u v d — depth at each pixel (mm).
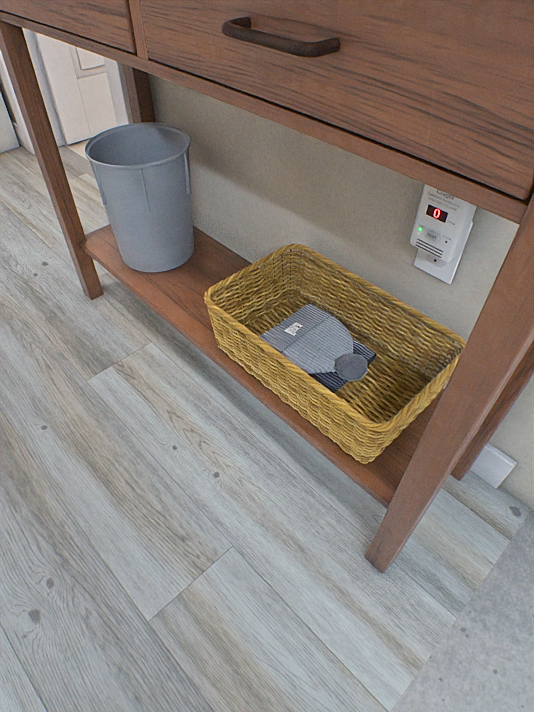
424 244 679
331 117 379
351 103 358
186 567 785
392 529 667
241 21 380
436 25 282
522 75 262
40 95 881
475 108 292
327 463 922
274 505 862
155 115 1099
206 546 810
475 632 715
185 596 753
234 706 650
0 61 1612
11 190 1668
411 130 333
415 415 748
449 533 826
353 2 313
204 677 675
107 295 1265
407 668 683
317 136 404
